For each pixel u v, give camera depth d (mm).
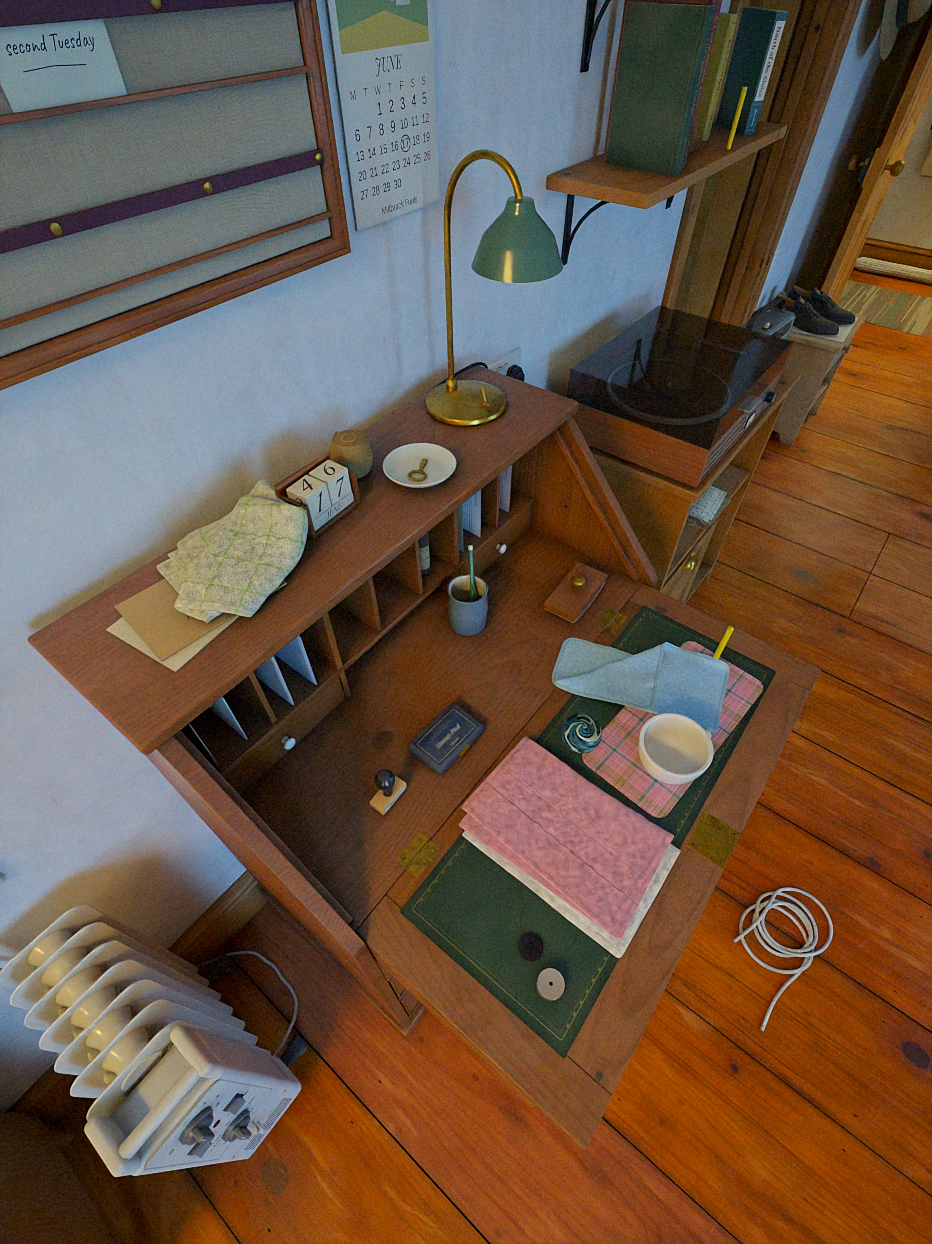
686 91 949
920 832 1562
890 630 2011
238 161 618
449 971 694
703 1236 1083
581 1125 604
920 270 3917
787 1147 1161
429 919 730
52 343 563
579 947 709
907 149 3693
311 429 887
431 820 811
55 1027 789
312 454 912
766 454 2685
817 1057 1254
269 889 1130
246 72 586
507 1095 1216
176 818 1066
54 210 519
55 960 843
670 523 1334
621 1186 1127
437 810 820
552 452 1049
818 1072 1237
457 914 733
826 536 2323
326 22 636
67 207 525
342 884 757
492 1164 1148
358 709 927
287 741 843
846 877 1490
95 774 871
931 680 1877
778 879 1488
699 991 1333
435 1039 1278
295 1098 1214
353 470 828
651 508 1341
